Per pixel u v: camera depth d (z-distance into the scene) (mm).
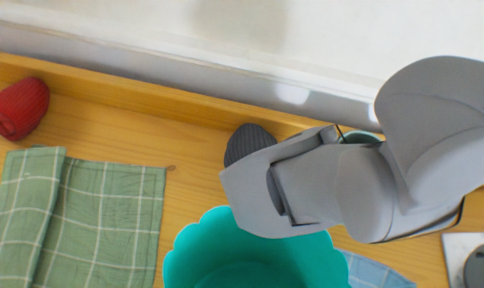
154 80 867
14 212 739
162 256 746
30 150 803
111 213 771
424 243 795
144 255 742
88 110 862
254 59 776
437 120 338
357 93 777
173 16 763
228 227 688
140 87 832
